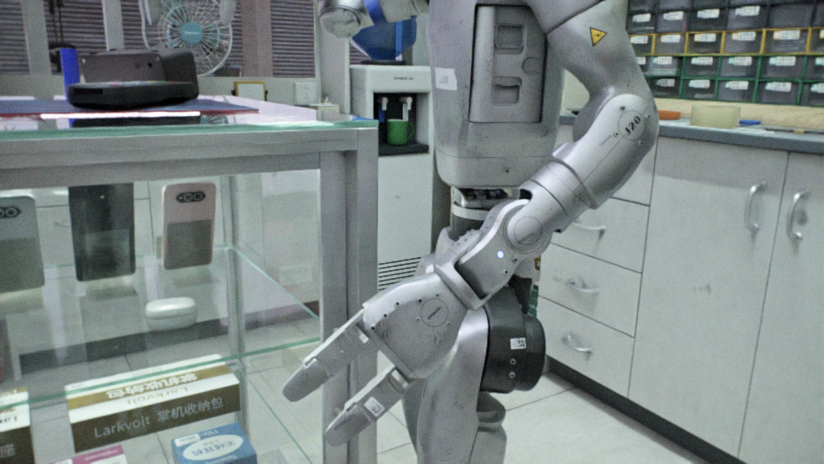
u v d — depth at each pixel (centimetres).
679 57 196.1
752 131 144.0
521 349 69.4
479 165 72.1
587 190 58.8
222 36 218.6
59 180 54.5
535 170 73.3
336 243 70.0
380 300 57.1
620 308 176.5
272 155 63.9
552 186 58.6
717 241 149.1
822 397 132.9
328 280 70.6
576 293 190.3
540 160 72.7
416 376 57.9
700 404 158.3
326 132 63.7
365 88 236.9
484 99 68.1
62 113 64.0
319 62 256.0
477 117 68.7
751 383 146.1
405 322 57.0
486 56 67.0
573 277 190.5
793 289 135.4
